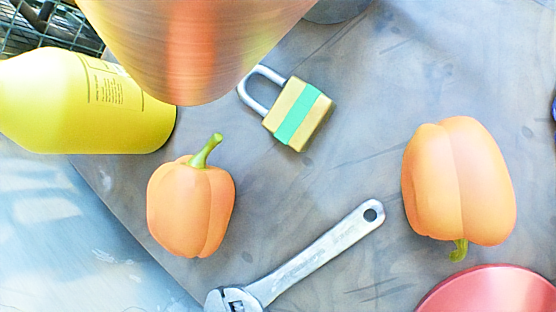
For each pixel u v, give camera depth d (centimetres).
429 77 24.6
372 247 26.6
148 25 5.8
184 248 25.6
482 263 23.3
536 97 21.5
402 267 25.7
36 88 19.1
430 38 24.4
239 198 30.8
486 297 21.0
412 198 20.9
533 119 21.7
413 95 25.1
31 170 37.7
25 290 24.0
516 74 22.0
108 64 25.9
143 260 37.9
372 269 26.6
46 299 24.8
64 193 38.6
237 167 30.8
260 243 30.2
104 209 41.4
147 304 32.3
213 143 27.1
